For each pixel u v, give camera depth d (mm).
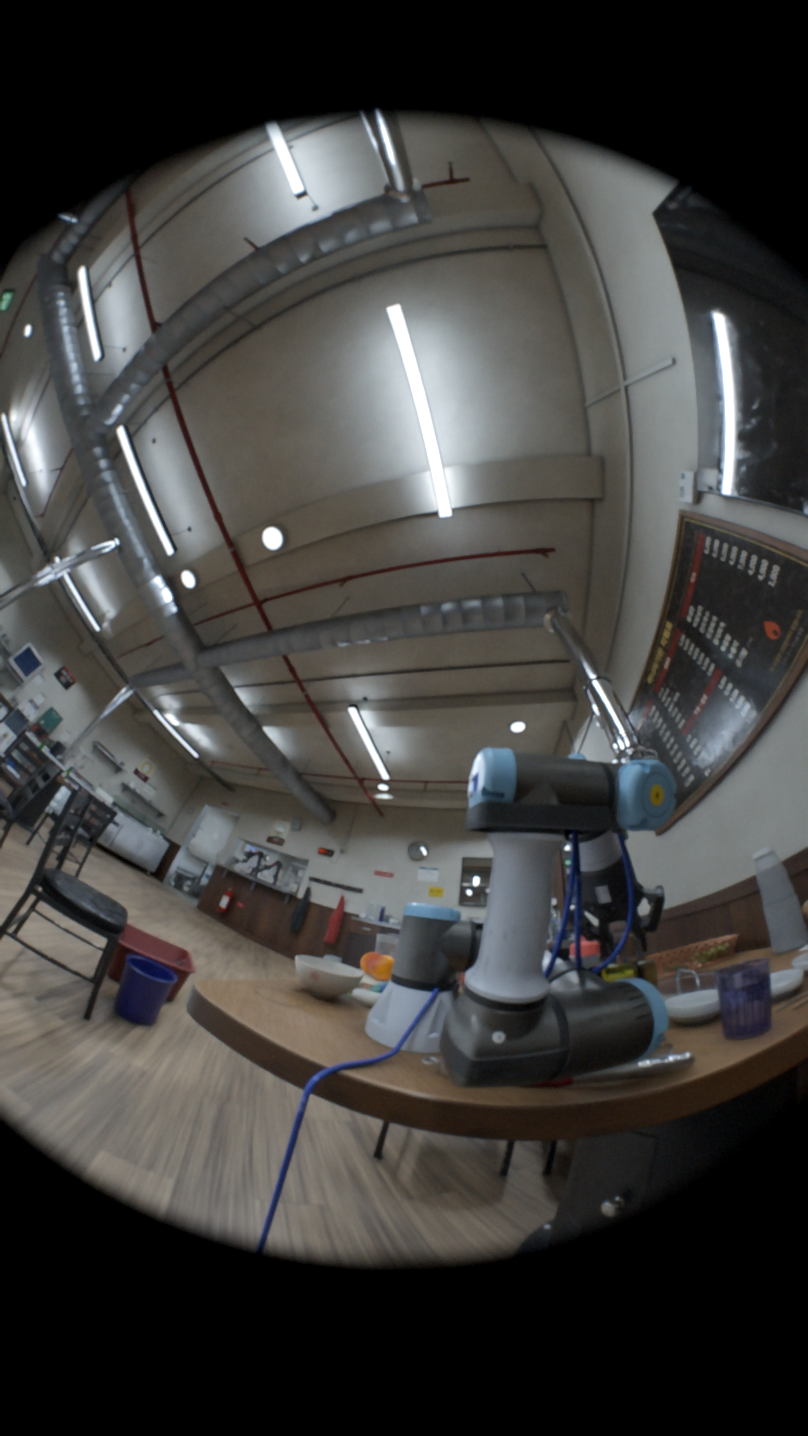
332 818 4336
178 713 3683
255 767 4322
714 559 485
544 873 152
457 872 3270
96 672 3563
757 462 189
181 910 2575
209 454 1339
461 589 1827
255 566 1960
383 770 3048
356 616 1710
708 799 572
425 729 2892
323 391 1051
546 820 165
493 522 1476
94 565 2121
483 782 192
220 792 5383
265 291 492
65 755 1852
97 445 918
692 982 179
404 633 1642
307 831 4283
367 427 1200
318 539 1603
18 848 788
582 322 453
